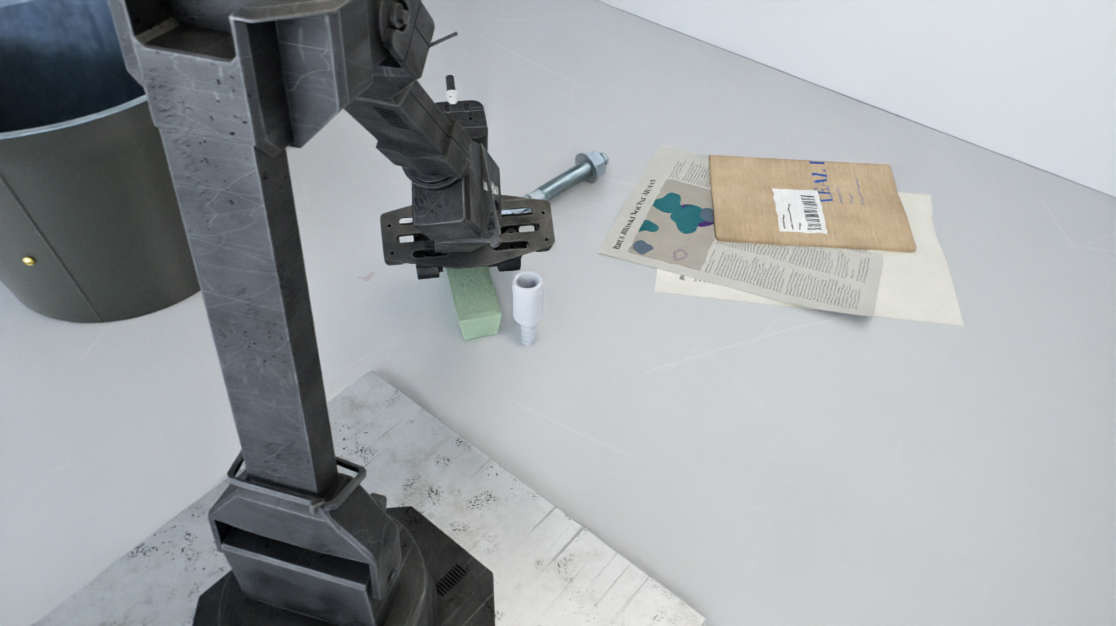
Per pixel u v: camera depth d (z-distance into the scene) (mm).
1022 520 676
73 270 745
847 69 1103
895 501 686
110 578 616
